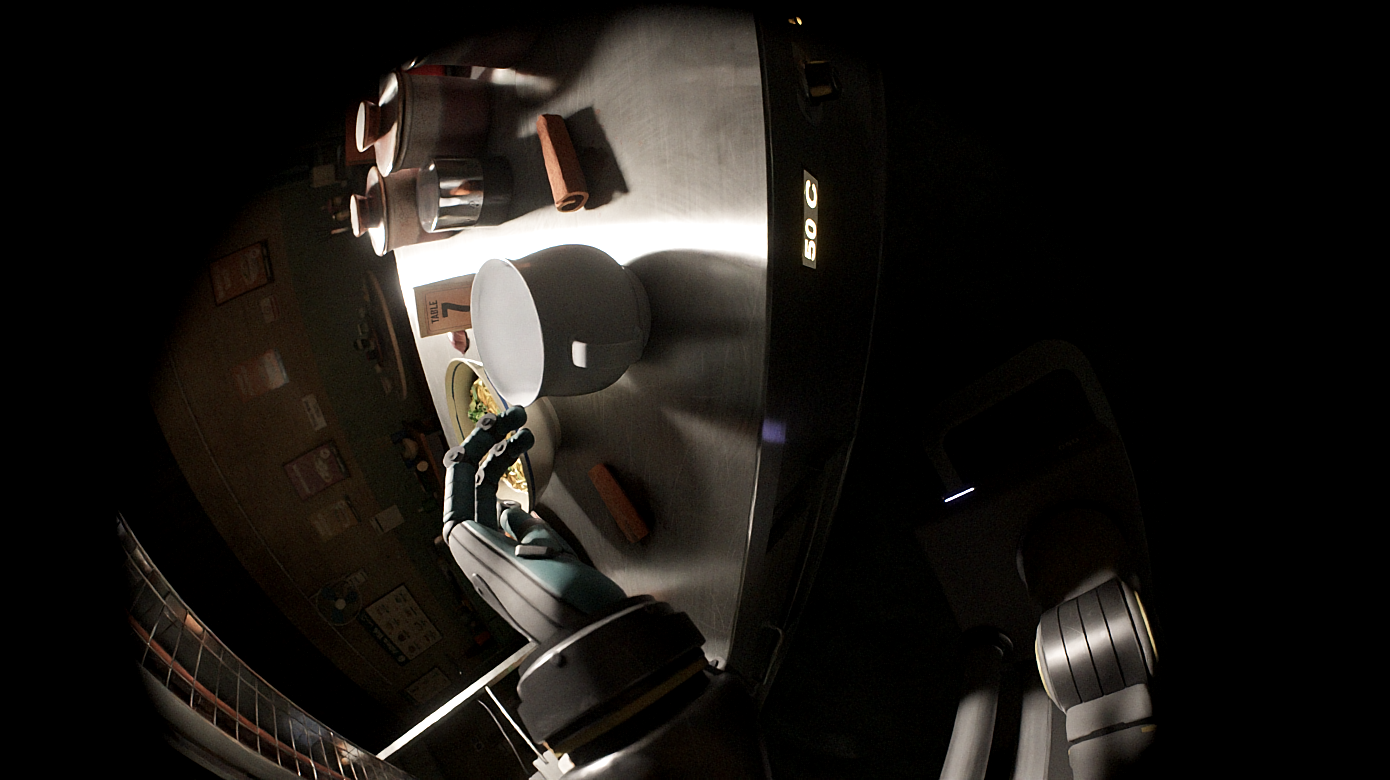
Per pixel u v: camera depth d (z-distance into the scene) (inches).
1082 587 7.16
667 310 7.24
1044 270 14.12
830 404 20.94
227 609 65.09
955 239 18.41
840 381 21.09
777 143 3.75
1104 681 4.80
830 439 24.03
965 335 22.89
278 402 64.18
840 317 16.99
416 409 101.32
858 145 12.38
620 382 9.59
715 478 9.11
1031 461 10.66
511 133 6.23
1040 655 7.22
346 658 106.97
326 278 59.45
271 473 69.26
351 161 24.24
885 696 52.41
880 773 63.38
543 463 11.48
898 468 34.91
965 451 21.85
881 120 12.12
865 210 14.76
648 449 10.31
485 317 7.15
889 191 19.44
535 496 11.69
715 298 6.33
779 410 7.72
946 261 20.25
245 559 67.82
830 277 14.00
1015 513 11.13
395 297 73.10
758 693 67.12
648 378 8.81
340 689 108.07
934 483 32.53
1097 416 12.57
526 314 8.15
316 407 74.41
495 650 172.46
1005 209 13.40
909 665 45.94
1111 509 7.42
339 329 70.19
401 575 118.62
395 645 123.98
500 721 161.39
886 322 27.69
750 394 7.11
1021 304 17.46
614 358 5.70
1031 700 10.95
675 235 5.96
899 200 19.44
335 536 93.08
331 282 61.25
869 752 62.69
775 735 87.40
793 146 4.05
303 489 79.22
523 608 3.99
